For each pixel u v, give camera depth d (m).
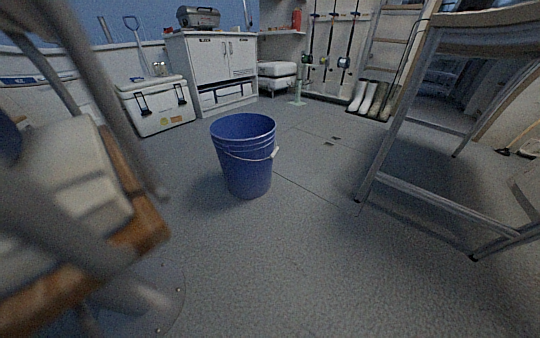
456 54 0.898
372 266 0.585
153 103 1.317
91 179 0.159
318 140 1.359
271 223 0.742
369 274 0.563
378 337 0.418
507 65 1.703
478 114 1.935
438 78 4.403
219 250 0.640
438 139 1.438
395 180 0.651
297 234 0.698
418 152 1.237
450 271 0.546
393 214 0.772
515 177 0.896
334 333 0.434
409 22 1.355
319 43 2.005
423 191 0.606
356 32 1.687
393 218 0.753
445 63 4.115
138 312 0.426
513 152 1.278
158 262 0.583
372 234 0.691
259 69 2.195
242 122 0.848
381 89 1.673
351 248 0.645
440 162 1.130
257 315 0.475
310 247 0.652
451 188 0.909
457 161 1.145
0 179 0.055
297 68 2.384
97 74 0.120
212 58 1.510
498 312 0.438
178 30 1.255
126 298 0.375
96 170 0.171
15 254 0.102
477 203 0.808
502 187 0.908
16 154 0.175
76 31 0.100
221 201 0.841
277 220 0.754
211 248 0.645
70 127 0.281
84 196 0.139
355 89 2.017
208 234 0.694
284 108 2.004
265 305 0.497
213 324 0.452
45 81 0.773
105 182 0.156
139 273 0.545
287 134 1.440
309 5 1.830
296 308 0.489
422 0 2.434
